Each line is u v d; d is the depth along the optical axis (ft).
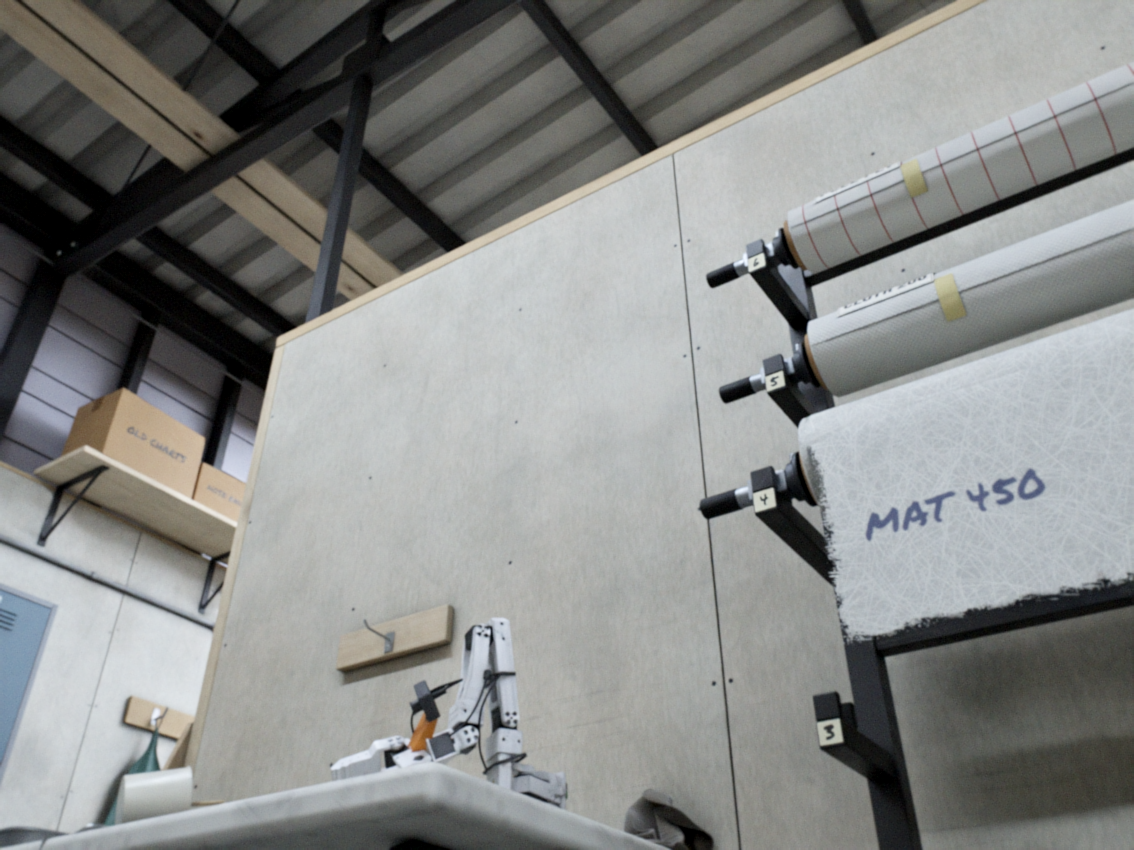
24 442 13.076
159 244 14.712
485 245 8.048
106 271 14.724
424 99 13.674
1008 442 3.287
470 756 5.584
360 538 7.082
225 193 13.092
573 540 5.952
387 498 7.136
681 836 4.456
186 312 15.758
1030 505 3.144
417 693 3.979
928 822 4.106
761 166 6.666
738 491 4.025
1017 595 3.029
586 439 6.311
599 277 7.036
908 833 3.767
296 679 6.719
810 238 4.820
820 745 3.601
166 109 12.008
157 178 13.518
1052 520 3.083
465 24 10.763
